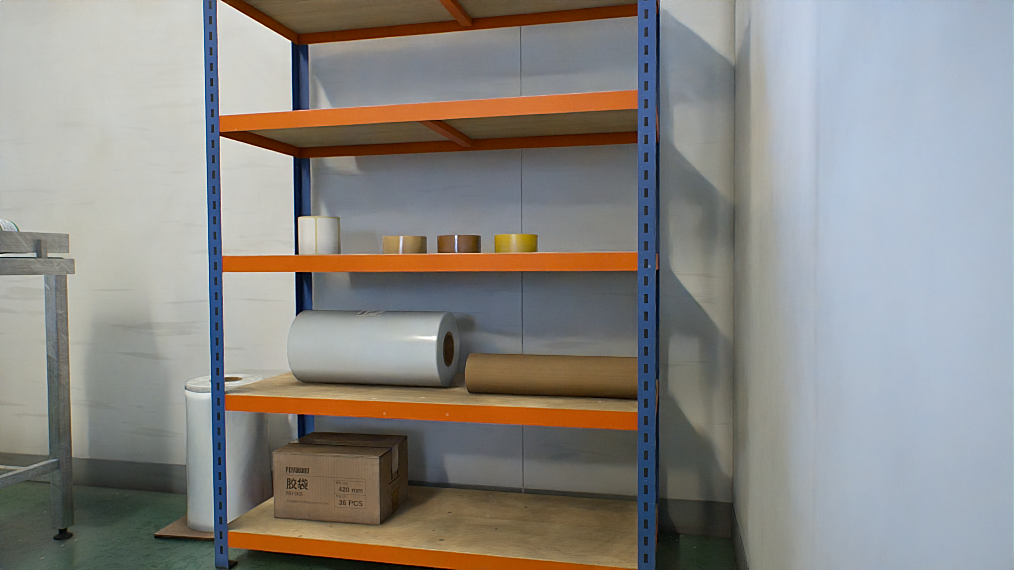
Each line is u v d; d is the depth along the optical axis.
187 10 2.302
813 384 0.835
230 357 2.311
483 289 2.105
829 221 0.751
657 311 1.948
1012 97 0.346
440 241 1.770
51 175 2.449
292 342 1.848
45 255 1.983
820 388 0.795
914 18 0.487
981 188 0.381
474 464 2.131
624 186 1.998
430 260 1.626
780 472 1.088
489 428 2.116
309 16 2.012
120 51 2.366
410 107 1.624
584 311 2.037
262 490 2.099
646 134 1.501
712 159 1.941
